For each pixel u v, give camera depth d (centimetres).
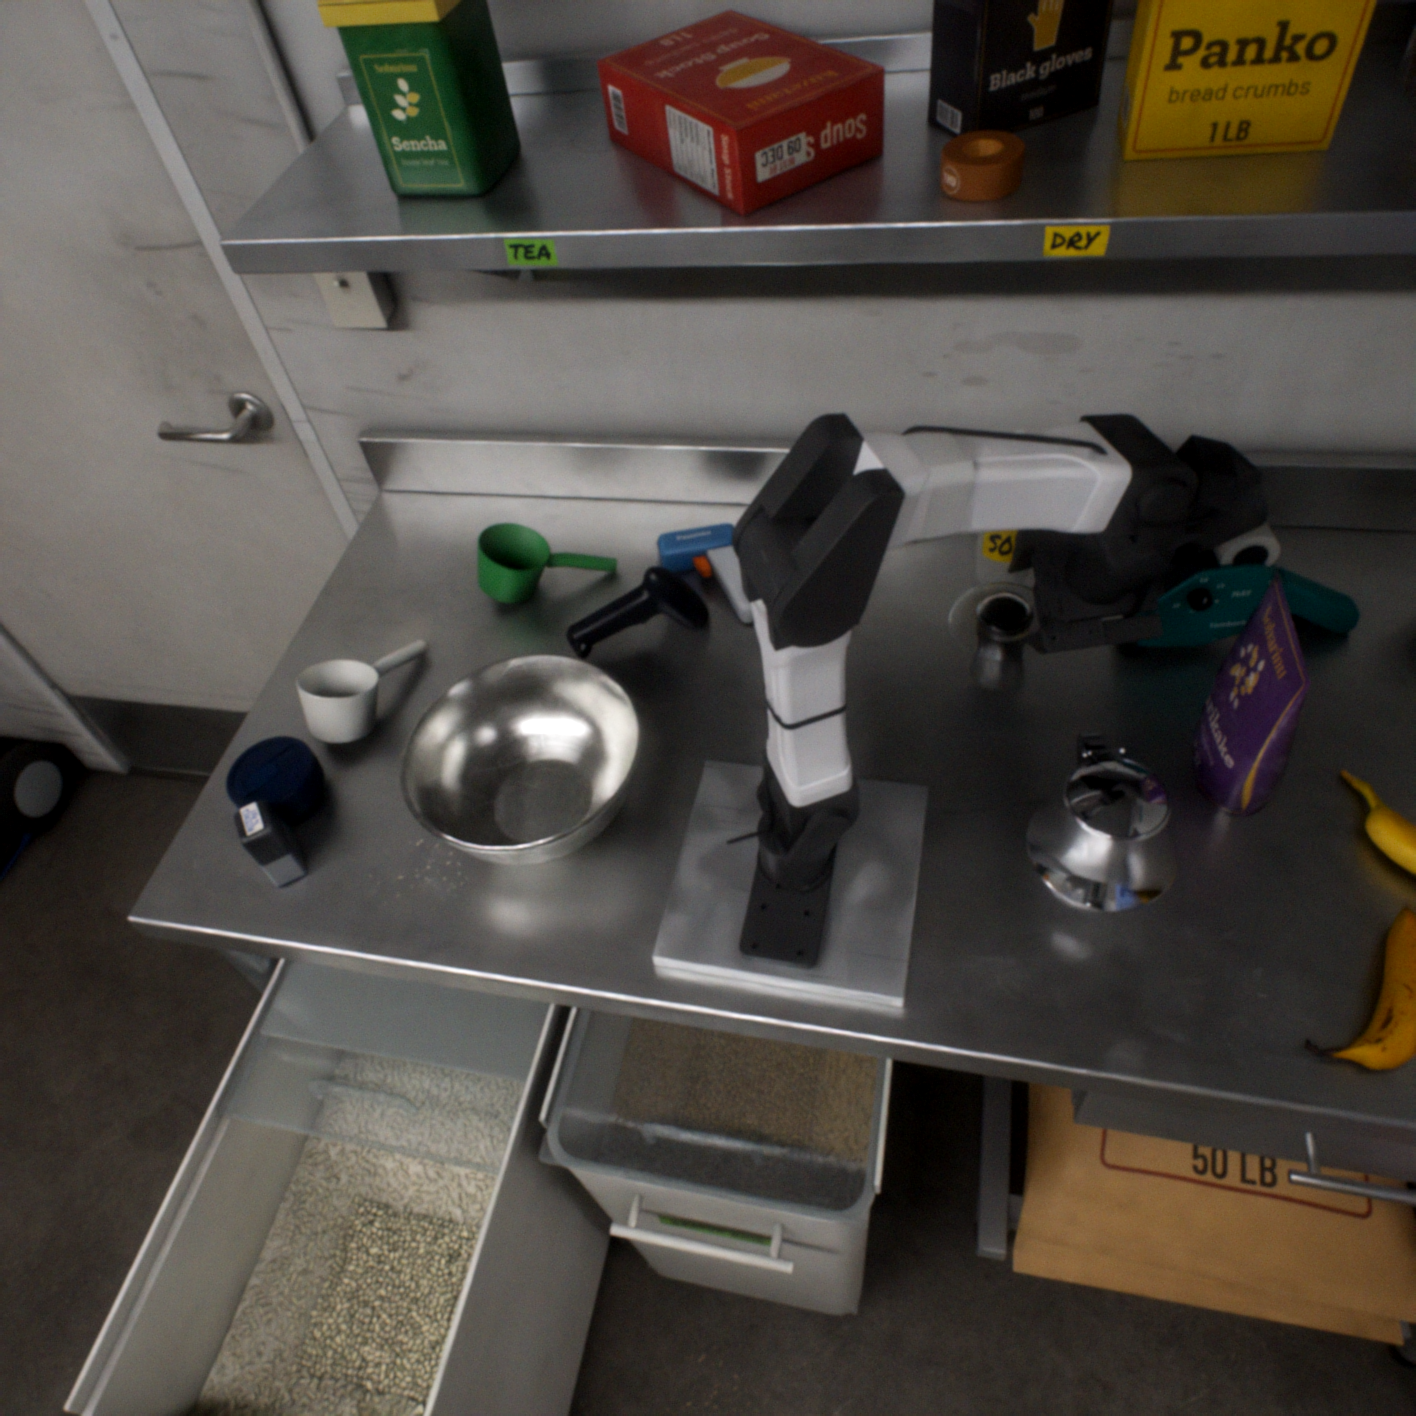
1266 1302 128.7
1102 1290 153.0
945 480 65.7
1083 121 83.9
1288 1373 143.9
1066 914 94.7
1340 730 102.9
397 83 84.1
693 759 111.5
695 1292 160.0
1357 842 95.3
